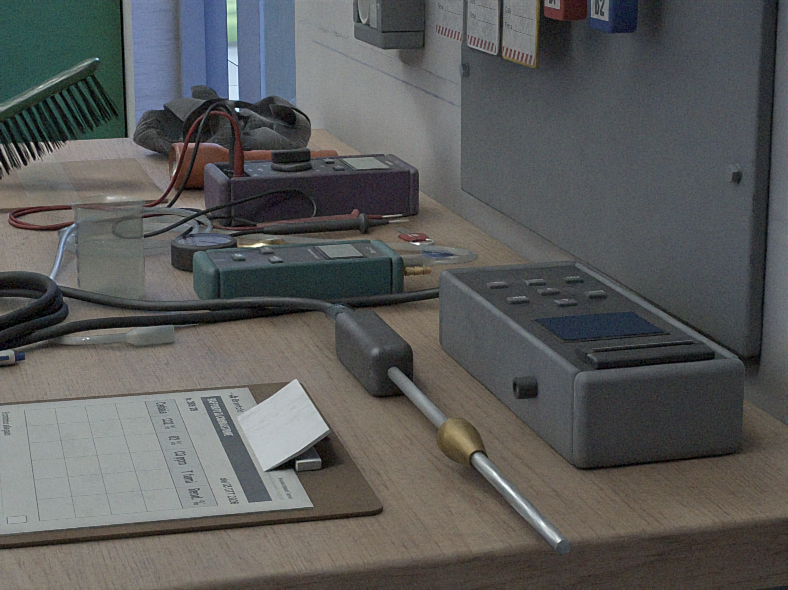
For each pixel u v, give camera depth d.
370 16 1.719
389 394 1.092
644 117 1.182
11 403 1.075
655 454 0.973
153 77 3.812
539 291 1.128
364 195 1.603
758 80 1.024
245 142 1.866
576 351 0.989
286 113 1.950
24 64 3.869
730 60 1.054
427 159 1.720
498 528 0.884
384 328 1.121
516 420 1.050
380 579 0.845
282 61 4.103
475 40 1.417
